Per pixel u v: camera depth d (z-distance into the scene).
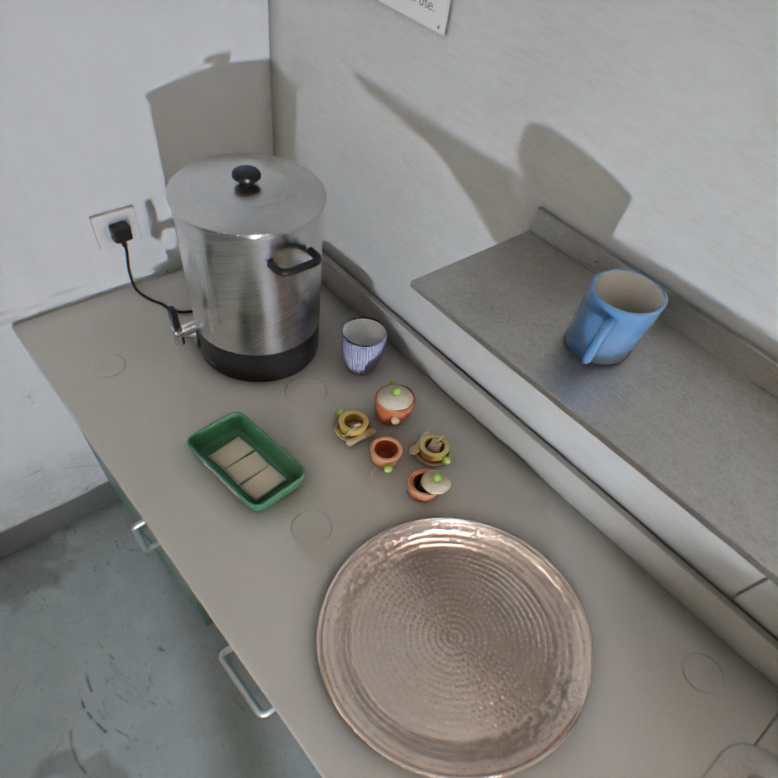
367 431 1.154
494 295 0.787
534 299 0.789
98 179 1.150
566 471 1.079
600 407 0.684
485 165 0.899
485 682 0.907
